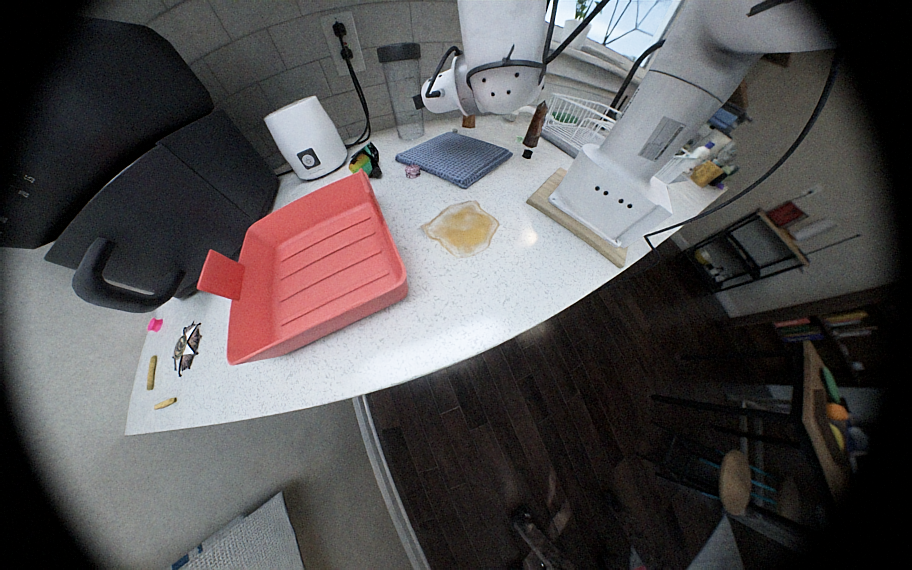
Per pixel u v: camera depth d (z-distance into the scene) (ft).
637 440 1.978
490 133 1.152
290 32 0.443
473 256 0.596
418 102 0.609
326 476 1.179
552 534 1.399
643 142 0.323
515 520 1.523
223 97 0.513
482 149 0.918
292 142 0.643
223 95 0.505
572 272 0.562
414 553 1.269
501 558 1.269
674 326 2.987
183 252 0.367
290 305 0.503
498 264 0.580
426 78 0.996
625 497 1.490
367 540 0.987
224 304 0.512
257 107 0.681
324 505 0.937
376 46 0.698
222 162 0.447
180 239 0.336
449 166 0.813
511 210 0.706
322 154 0.784
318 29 0.493
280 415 1.137
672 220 0.741
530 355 3.023
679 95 0.184
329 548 0.662
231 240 0.514
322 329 0.380
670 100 0.206
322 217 0.658
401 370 0.432
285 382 0.397
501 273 0.564
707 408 1.262
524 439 2.316
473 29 0.246
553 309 0.501
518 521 1.503
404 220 0.683
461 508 1.780
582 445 2.135
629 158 0.385
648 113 0.268
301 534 0.597
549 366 2.899
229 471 0.513
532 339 3.164
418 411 2.617
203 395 0.333
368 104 1.036
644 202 0.396
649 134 0.297
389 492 1.798
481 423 2.501
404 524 1.561
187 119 0.280
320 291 0.528
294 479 0.881
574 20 0.659
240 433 0.725
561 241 0.628
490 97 0.393
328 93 0.846
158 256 0.303
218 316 0.485
